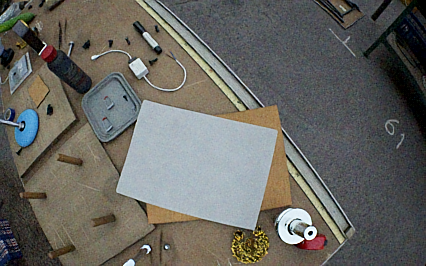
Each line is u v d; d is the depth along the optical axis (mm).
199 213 425
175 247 416
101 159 445
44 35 551
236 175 439
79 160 433
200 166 445
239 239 405
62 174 438
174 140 458
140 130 461
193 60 503
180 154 452
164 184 438
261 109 451
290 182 440
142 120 463
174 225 426
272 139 442
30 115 443
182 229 424
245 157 446
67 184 433
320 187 433
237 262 407
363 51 1340
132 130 469
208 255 412
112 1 563
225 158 447
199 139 457
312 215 423
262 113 450
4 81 522
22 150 446
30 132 434
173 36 516
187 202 430
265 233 419
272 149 440
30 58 533
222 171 441
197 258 410
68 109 466
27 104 475
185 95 484
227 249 414
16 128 434
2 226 1022
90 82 488
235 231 417
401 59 1021
